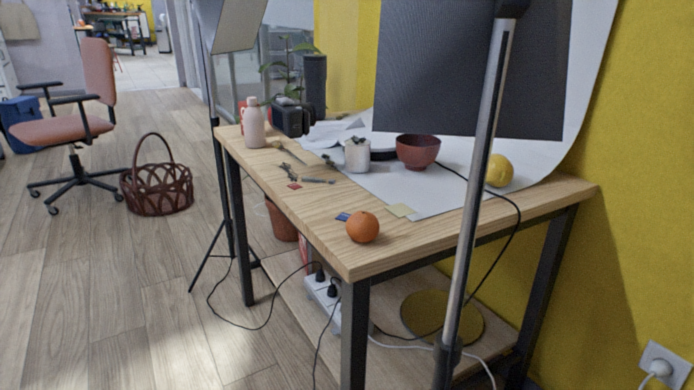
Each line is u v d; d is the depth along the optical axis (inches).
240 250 58.73
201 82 191.85
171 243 80.47
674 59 30.15
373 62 64.36
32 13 185.82
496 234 33.35
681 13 29.23
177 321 60.82
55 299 64.95
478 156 15.40
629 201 35.01
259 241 81.57
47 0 186.68
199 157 125.50
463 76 16.38
